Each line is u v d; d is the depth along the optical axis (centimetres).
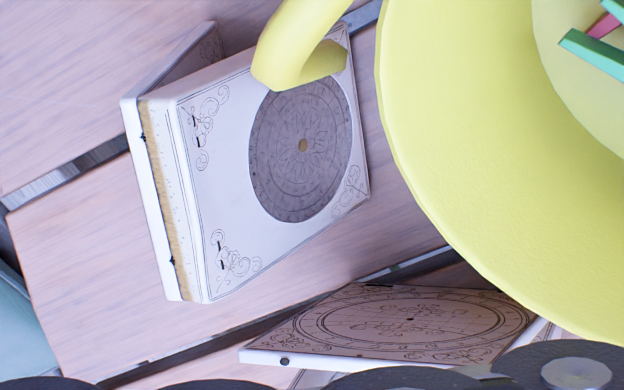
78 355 42.3
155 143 27.1
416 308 32.9
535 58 30.1
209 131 27.6
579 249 27.9
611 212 29.2
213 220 28.3
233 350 39.6
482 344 29.3
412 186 25.7
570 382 11.4
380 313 32.6
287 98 30.1
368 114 33.3
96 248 39.4
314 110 31.2
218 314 39.0
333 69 25.7
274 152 30.0
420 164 25.8
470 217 26.6
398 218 34.7
